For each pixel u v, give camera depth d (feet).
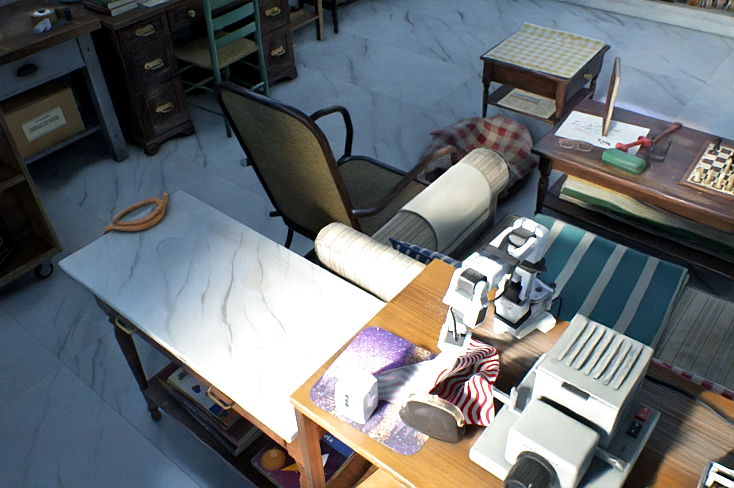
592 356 3.104
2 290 9.171
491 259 3.270
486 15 16.124
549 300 3.896
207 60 11.455
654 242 8.705
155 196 10.772
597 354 3.095
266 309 5.209
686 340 6.097
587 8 16.191
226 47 11.873
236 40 12.076
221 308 5.239
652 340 6.049
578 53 10.911
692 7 14.889
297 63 14.468
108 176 11.294
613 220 9.097
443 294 4.245
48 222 8.900
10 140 8.052
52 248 9.145
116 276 5.589
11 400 7.692
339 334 4.971
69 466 6.986
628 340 3.170
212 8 10.648
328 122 12.401
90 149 12.015
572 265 6.904
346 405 3.412
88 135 12.414
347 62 14.397
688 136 8.950
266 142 6.791
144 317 5.199
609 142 8.916
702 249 8.473
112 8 10.268
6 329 8.585
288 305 5.232
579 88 10.901
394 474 3.297
